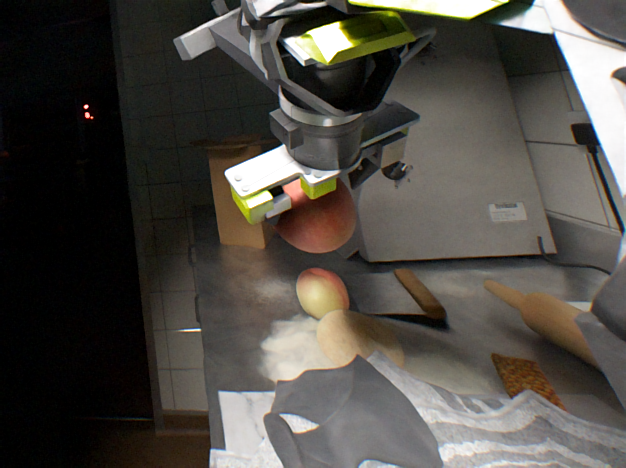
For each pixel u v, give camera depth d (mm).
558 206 736
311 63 206
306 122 247
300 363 511
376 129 283
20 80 6689
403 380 417
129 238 3789
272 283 748
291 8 256
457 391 435
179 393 1434
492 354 470
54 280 2961
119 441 1407
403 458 318
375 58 232
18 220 3698
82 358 1933
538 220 724
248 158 971
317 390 431
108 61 6437
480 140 761
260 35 273
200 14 1637
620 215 630
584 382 428
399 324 572
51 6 4476
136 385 1692
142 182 1576
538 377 425
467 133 767
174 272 1501
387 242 765
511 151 748
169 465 1288
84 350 1999
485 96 770
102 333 2140
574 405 399
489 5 101
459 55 790
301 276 632
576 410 393
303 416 403
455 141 769
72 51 6586
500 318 558
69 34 5946
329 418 393
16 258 3580
